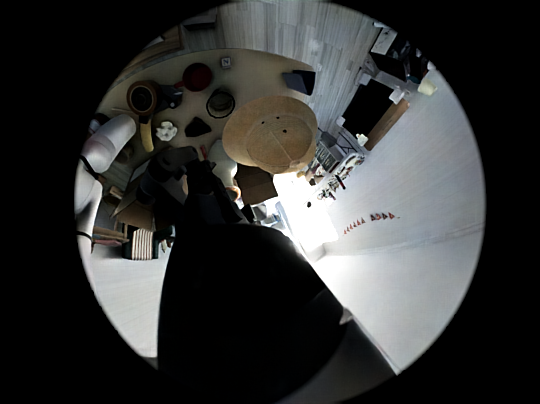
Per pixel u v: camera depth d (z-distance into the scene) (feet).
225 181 0.956
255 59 0.374
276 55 0.369
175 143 0.794
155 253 2.655
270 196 3.294
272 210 14.930
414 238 2.161
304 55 0.955
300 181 9.914
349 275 4.490
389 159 2.984
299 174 8.482
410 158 1.899
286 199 12.225
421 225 1.818
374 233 4.863
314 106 3.039
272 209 14.477
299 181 9.819
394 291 1.370
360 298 2.327
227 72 0.418
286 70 0.573
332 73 1.519
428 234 1.403
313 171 7.176
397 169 2.734
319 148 5.762
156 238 3.036
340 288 3.843
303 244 10.378
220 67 0.333
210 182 0.204
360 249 6.149
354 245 6.736
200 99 0.549
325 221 12.598
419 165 1.572
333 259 8.256
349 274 4.587
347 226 7.220
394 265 2.419
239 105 0.876
